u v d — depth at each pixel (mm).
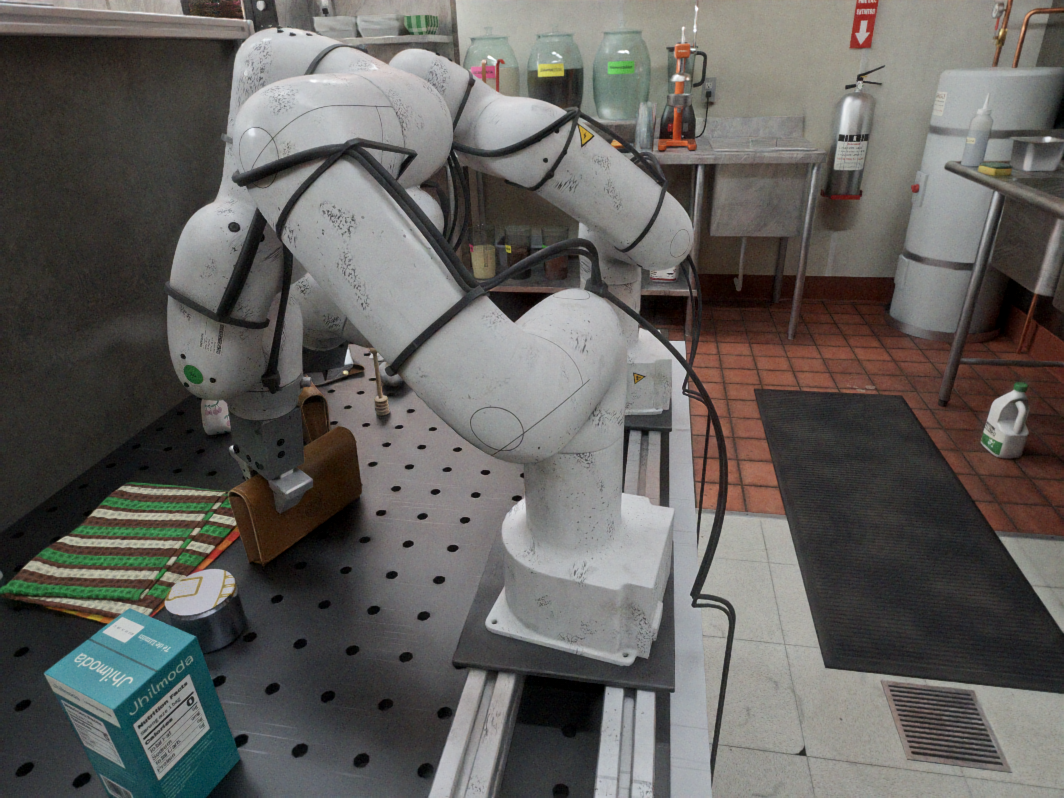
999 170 2308
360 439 956
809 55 3360
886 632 1677
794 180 3103
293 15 3498
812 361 3156
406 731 537
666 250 734
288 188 364
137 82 960
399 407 1040
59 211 845
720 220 3245
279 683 583
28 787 504
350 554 733
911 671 1570
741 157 3033
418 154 444
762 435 2571
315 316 680
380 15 3301
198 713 473
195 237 485
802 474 2311
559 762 508
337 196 358
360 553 734
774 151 3041
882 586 1820
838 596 1794
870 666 1587
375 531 768
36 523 803
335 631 634
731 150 3081
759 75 3439
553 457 495
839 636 1672
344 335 689
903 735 1431
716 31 3385
